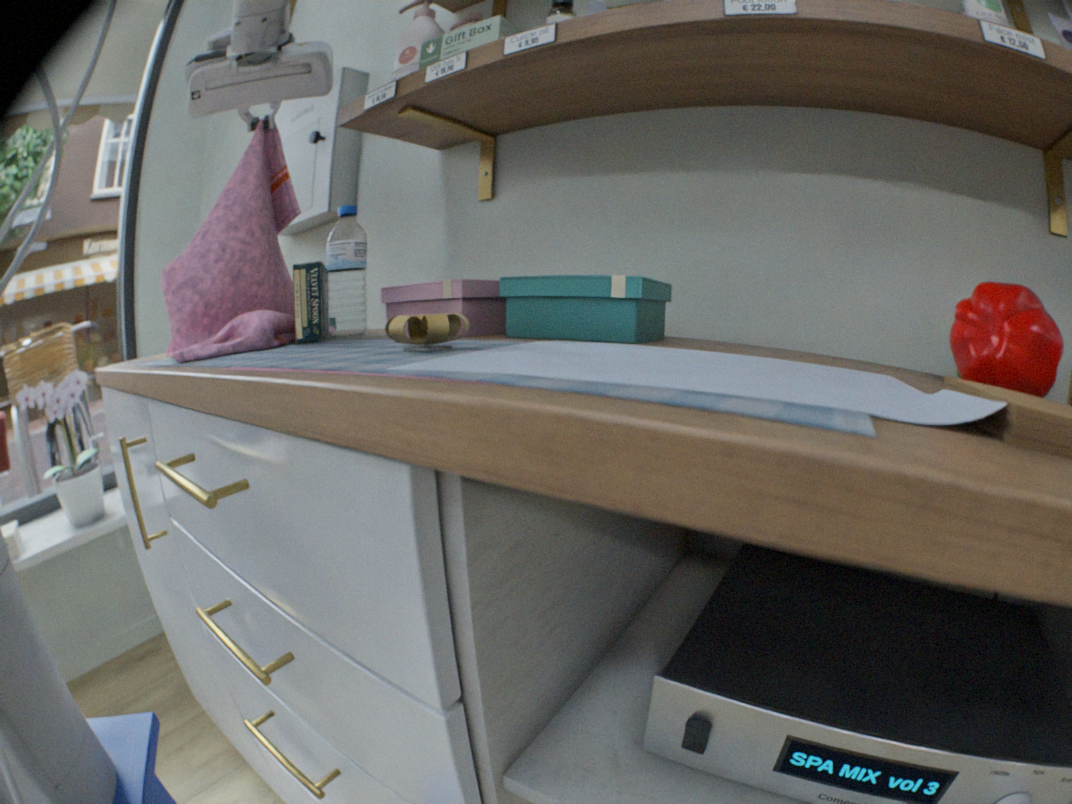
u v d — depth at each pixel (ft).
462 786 0.923
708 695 0.918
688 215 1.714
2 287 0.302
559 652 1.141
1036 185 1.013
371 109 1.462
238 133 2.976
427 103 1.487
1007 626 1.027
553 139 1.849
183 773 2.476
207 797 2.364
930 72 0.825
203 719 3.062
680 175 1.673
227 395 0.867
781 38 0.912
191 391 0.989
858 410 0.549
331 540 0.841
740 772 0.931
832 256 1.516
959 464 0.366
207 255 1.346
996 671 0.869
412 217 2.317
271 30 1.010
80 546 3.046
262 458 0.907
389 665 0.874
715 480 0.439
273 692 1.393
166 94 2.568
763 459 0.412
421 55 1.318
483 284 1.578
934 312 1.393
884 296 1.469
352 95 2.136
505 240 2.109
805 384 0.738
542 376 0.667
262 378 0.775
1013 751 0.632
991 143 1.052
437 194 2.204
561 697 1.203
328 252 1.772
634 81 1.350
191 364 1.181
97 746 0.494
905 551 0.370
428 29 1.378
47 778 0.319
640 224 1.811
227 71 1.091
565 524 1.051
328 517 0.823
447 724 0.851
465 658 0.850
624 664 1.385
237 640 1.436
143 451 1.582
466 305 1.557
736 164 1.561
